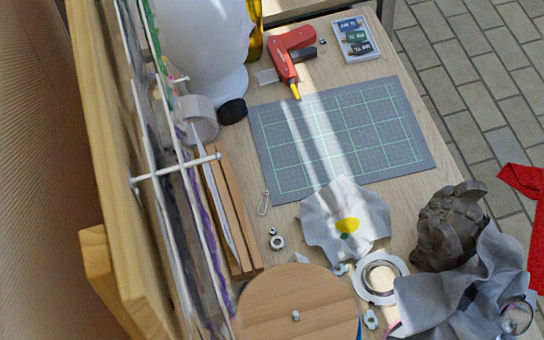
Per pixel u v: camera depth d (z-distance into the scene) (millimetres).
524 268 1964
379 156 1260
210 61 1215
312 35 1395
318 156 1267
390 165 1249
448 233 1018
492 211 2066
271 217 1212
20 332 486
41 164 720
